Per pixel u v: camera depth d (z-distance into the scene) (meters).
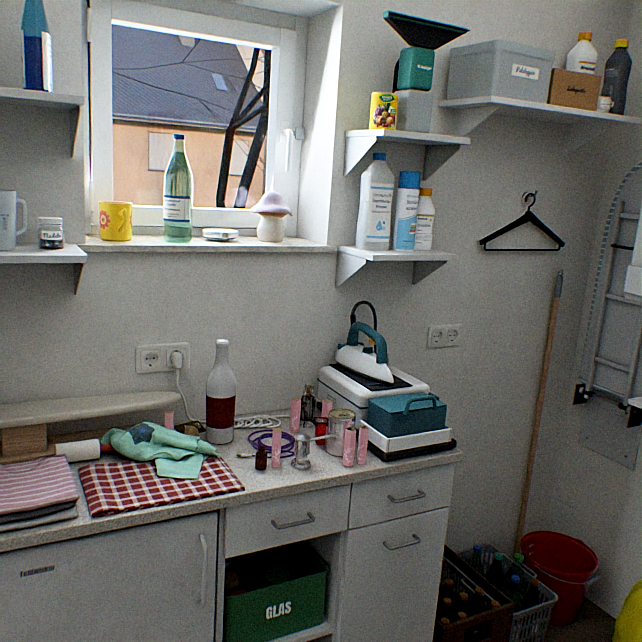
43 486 1.340
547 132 2.239
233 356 1.873
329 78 1.864
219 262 1.784
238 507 1.481
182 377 1.813
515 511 2.647
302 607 1.694
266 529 1.533
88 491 1.409
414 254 1.838
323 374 1.938
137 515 1.347
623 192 2.311
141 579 1.413
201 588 1.493
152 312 1.728
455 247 2.167
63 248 1.492
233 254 1.798
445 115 2.022
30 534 1.250
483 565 2.564
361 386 1.799
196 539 1.455
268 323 1.901
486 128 2.110
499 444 2.504
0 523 1.251
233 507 1.474
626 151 2.339
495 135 2.134
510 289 2.334
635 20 2.282
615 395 2.385
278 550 2.006
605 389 2.422
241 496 1.457
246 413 1.939
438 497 1.783
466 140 1.825
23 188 1.511
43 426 1.554
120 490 1.425
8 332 1.570
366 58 1.847
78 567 1.337
